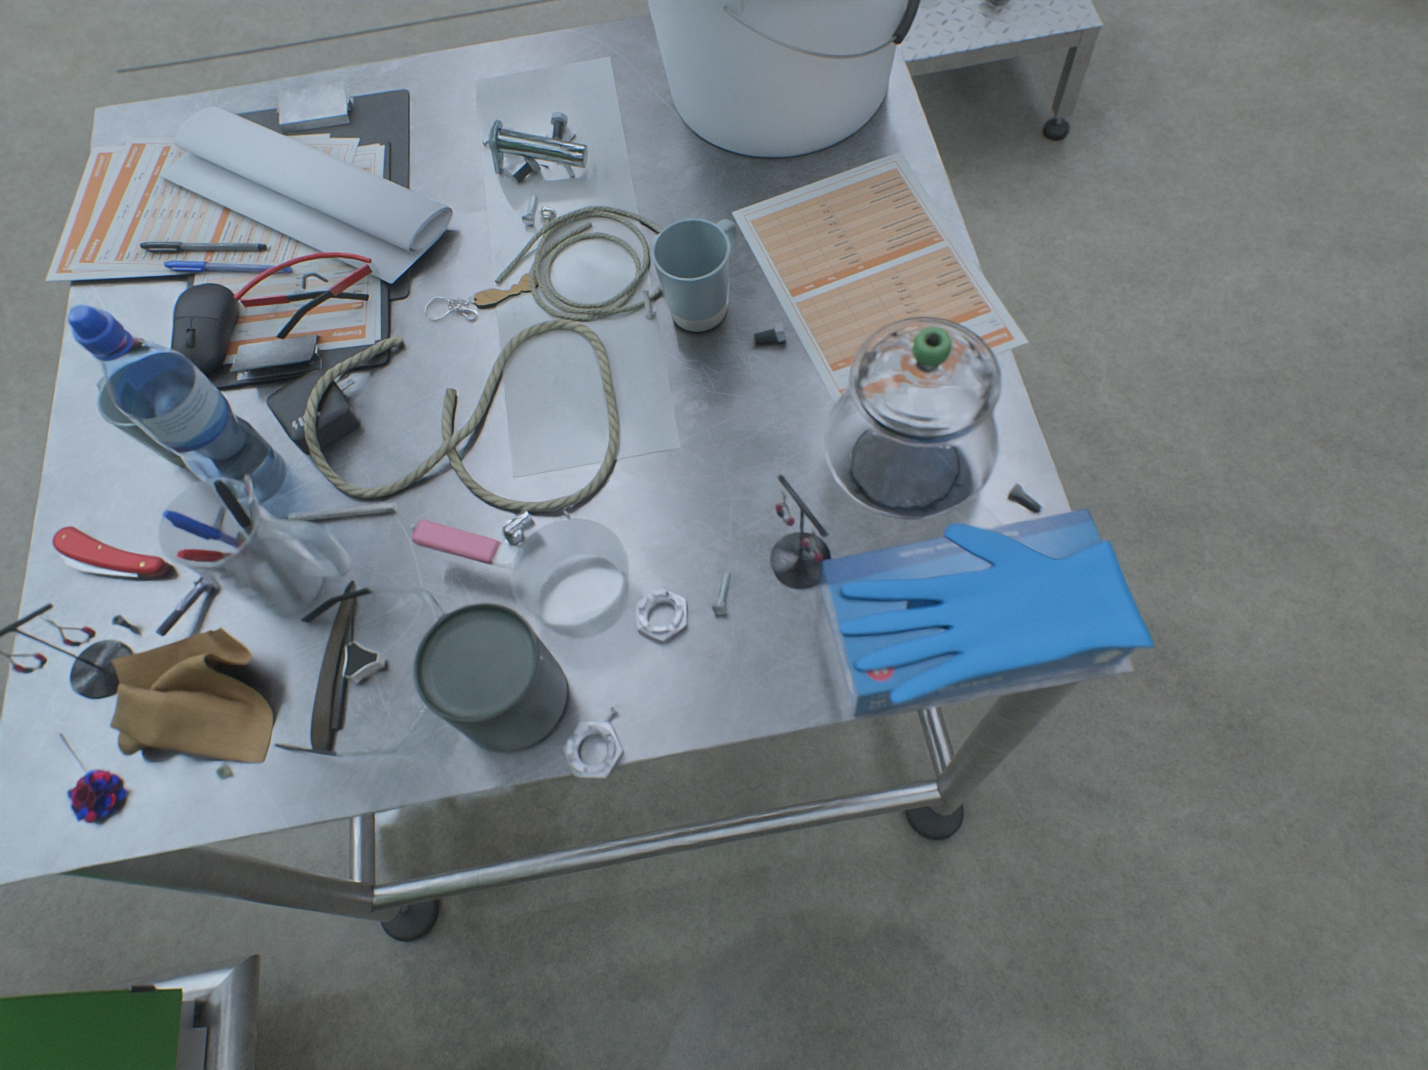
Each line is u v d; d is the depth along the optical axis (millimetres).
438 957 1636
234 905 1696
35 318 2311
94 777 838
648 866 1674
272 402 971
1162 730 1714
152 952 1672
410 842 1721
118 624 892
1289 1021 1512
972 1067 1513
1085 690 1754
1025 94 2404
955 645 773
